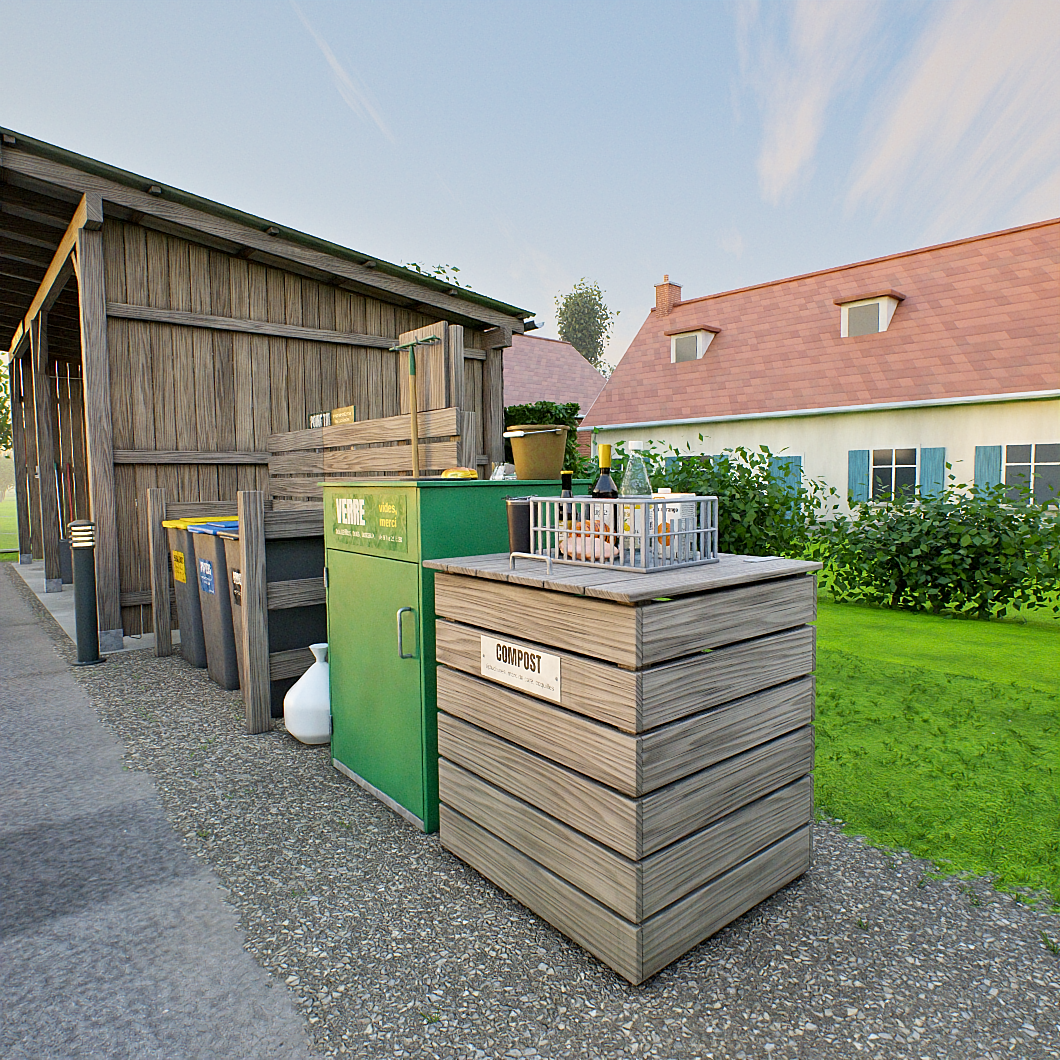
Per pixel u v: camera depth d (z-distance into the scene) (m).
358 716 2.413
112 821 2.194
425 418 3.124
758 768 1.677
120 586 4.504
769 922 1.664
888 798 2.292
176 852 2.007
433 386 3.060
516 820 1.714
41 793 2.397
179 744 2.829
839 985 1.457
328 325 5.293
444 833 1.977
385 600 2.219
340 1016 1.388
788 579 1.738
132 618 4.555
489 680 1.936
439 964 1.533
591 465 8.764
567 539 1.810
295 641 3.156
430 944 1.599
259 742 2.841
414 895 1.787
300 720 2.767
